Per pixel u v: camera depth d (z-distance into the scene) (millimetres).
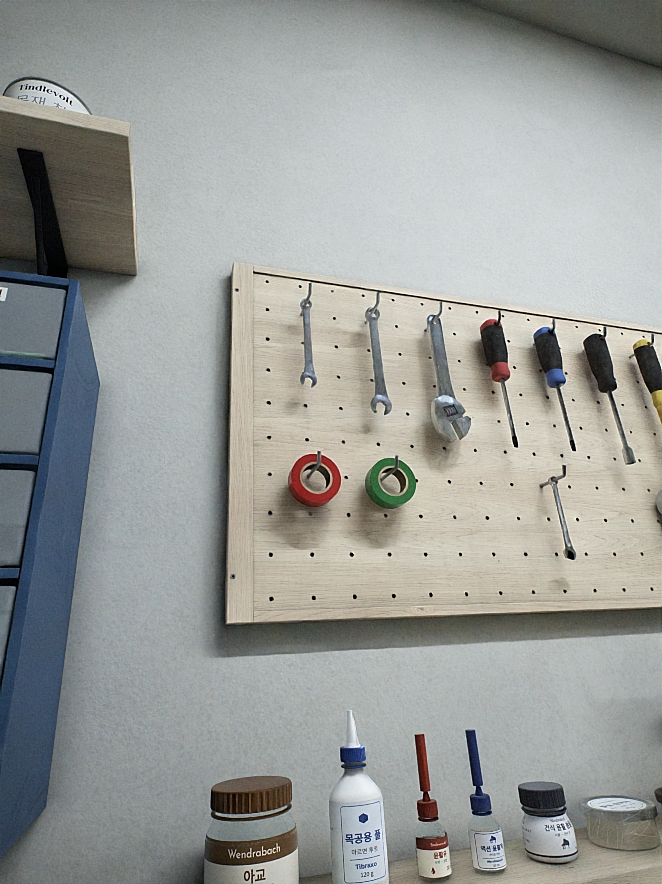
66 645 544
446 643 659
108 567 584
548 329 847
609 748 666
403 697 619
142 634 568
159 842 502
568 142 1206
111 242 680
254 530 626
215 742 548
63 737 513
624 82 1407
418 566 667
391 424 740
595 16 1378
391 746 594
